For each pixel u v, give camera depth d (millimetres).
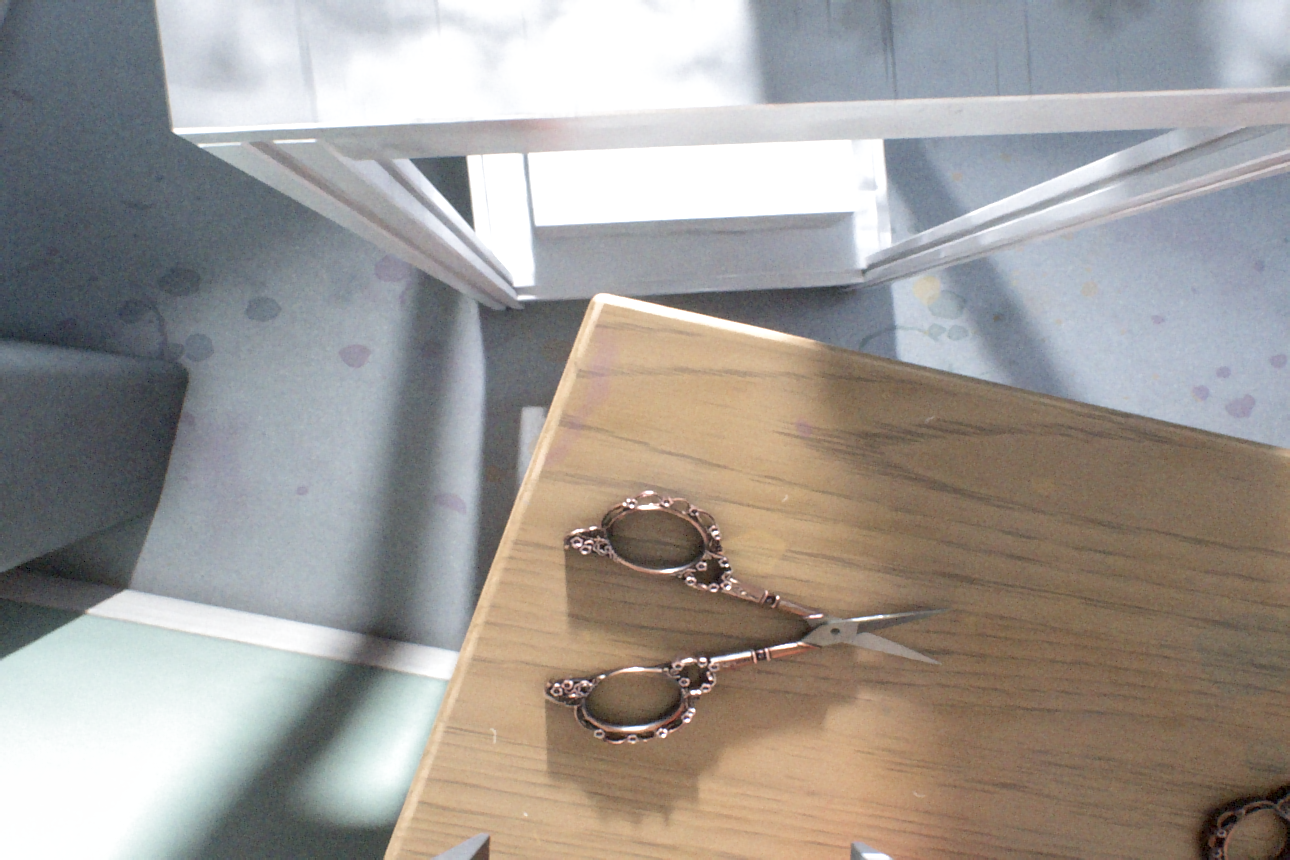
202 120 267
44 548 876
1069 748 281
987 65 284
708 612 268
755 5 277
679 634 268
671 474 264
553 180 887
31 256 1090
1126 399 1214
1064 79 287
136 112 1087
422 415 1142
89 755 742
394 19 269
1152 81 289
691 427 263
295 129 272
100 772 721
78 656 921
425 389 1140
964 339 1190
